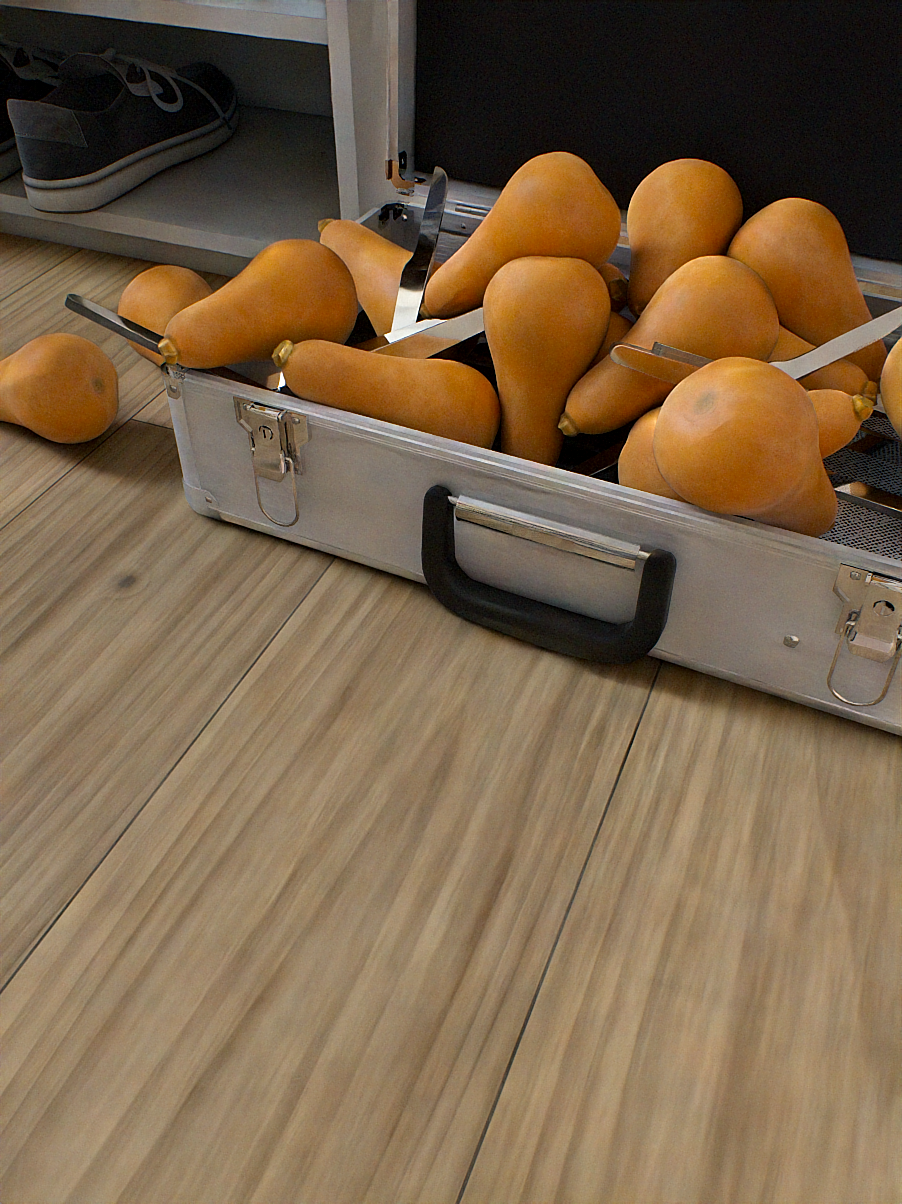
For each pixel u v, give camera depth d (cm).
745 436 44.1
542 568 55.1
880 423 61.5
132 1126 38.6
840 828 48.4
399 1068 40.2
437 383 55.9
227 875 46.4
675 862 47.0
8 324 82.8
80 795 49.5
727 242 63.9
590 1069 40.2
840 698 50.8
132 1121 38.8
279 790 49.8
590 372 55.7
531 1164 37.7
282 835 48.0
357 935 44.3
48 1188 37.1
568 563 54.1
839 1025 41.6
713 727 52.8
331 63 72.6
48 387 65.8
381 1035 41.2
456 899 45.6
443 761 51.1
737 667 53.4
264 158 96.2
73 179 84.9
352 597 59.7
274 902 45.4
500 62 70.3
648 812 49.0
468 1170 37.6
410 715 53.3
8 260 91.2
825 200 66.3
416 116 74.7
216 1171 37.5
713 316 53.3
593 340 55.5
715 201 62.4
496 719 53.1
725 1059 40.6
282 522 60.6
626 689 54.7
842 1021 41.7
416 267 65.0
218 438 59.7
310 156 96.7
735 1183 37.3
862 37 61.0
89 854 47.2
